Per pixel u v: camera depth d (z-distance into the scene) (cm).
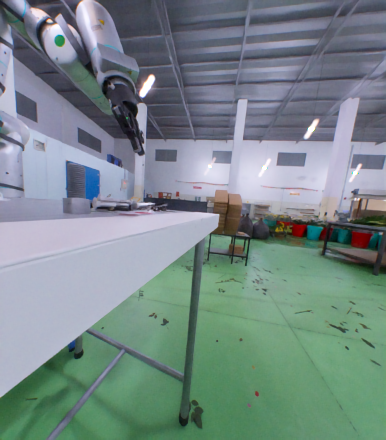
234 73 730.4
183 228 18.1
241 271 198.5
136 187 970.2
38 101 868.0
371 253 289.4
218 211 186.0
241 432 55.0
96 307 7.4
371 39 553.2
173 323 102.5
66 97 1004.4
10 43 48.6
